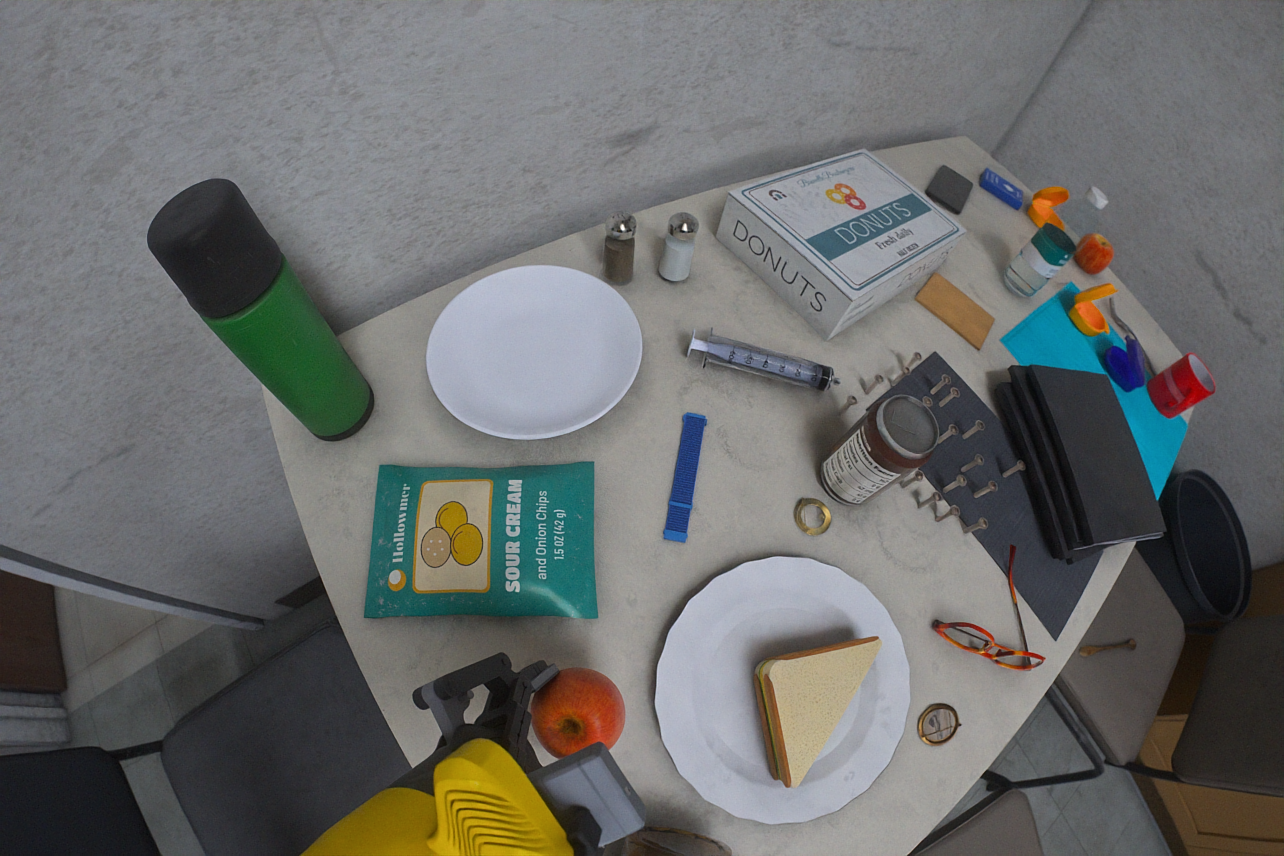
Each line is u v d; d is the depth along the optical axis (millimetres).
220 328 266
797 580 422
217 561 683
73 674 796
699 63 483
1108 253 687
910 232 559
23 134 152
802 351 547
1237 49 464
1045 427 493
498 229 547
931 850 563
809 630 415
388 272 499
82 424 345
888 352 565
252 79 252
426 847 133
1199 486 938
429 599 369
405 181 420
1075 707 690
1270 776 362
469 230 522
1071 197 1012
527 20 345
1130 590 771
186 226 206
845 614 416
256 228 248
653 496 455
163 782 758
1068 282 712
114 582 550
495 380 474
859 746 368
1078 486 443
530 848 128
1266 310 679
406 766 546
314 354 341
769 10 453
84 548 446
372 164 383
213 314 253
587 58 412
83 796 310
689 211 626
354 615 376
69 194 208
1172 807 820
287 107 289
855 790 347
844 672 357
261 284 264
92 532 442
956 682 409
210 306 247
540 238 599
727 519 454
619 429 479
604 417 482
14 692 612
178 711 841
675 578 426
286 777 506
